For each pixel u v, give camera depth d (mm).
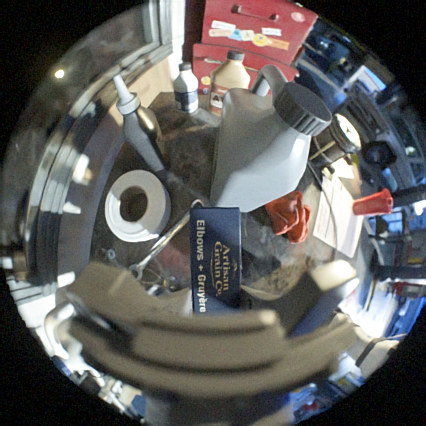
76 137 189
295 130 81
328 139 279
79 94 138
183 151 343
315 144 335
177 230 310
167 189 326
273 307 53
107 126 302
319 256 352
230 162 136
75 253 282
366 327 1294
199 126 360
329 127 256
